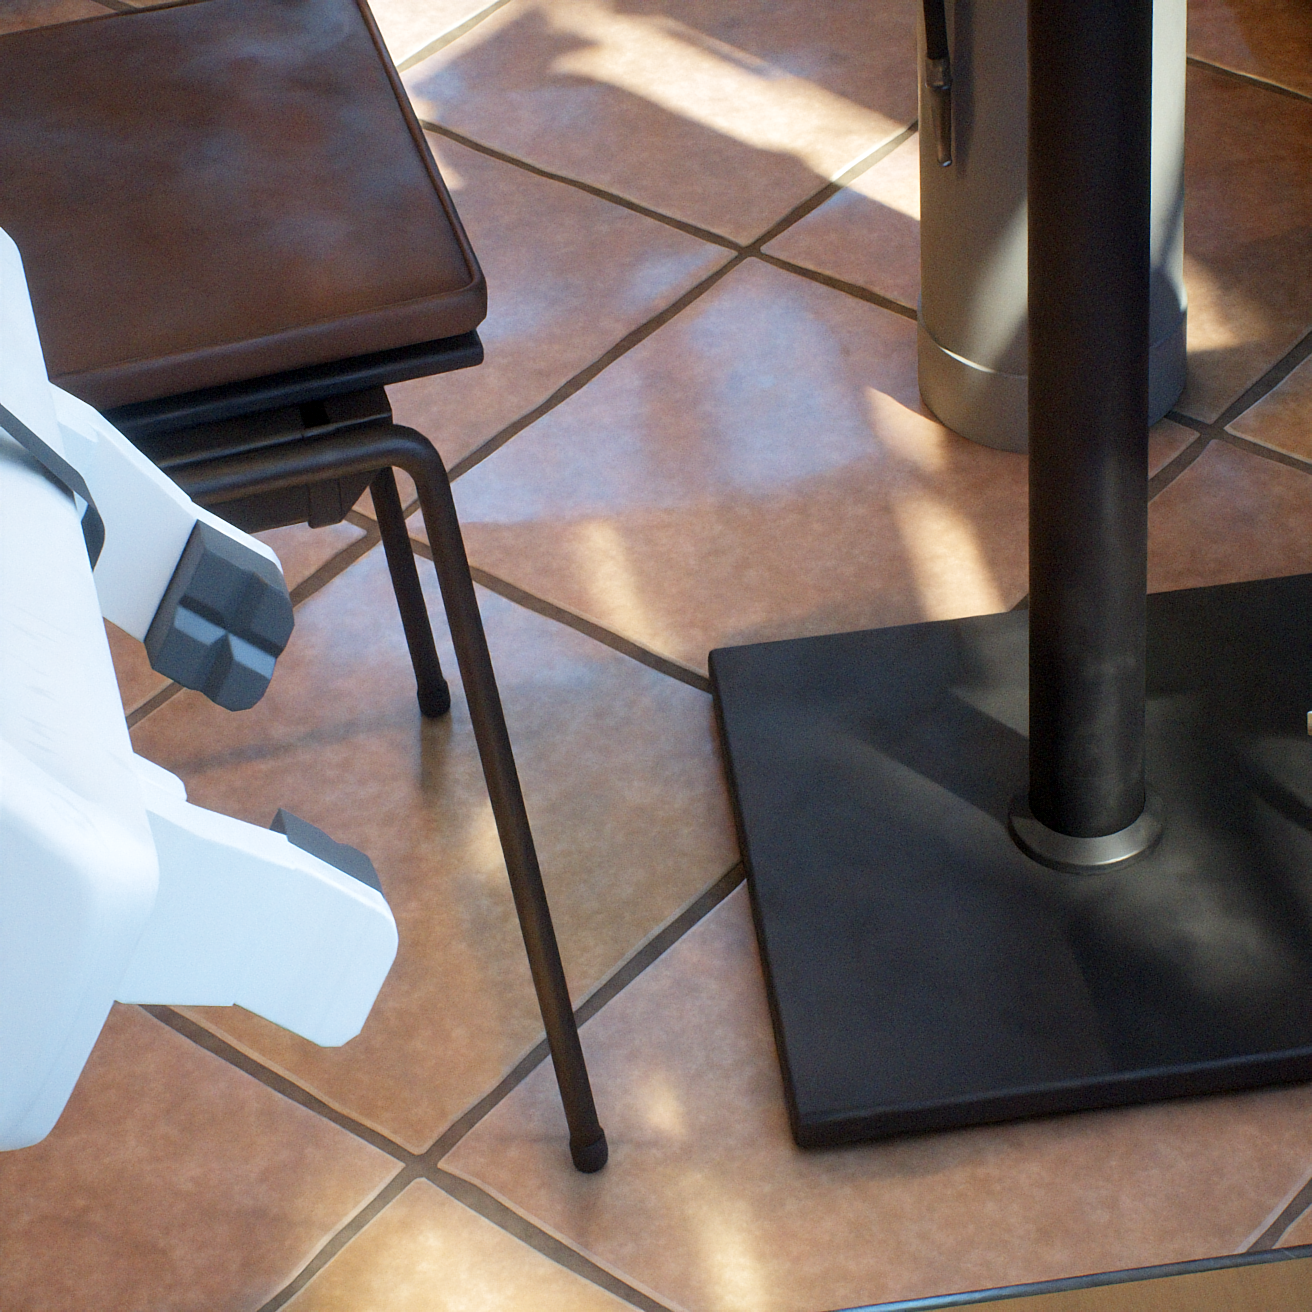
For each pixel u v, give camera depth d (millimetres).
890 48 3445
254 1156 2360
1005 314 2878
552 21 3527
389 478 2619
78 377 2076
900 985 2405
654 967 2476
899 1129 2326
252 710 2721
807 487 2900
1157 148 2849
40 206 2212
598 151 3329
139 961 493
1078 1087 2329
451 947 2504
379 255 2140
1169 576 2781
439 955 2499
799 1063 2354
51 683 477
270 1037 2446
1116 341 2339
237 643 592
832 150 3305
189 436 2107
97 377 2078
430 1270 2273
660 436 2968
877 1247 2266
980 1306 1087
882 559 2820
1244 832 2503
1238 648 2660
